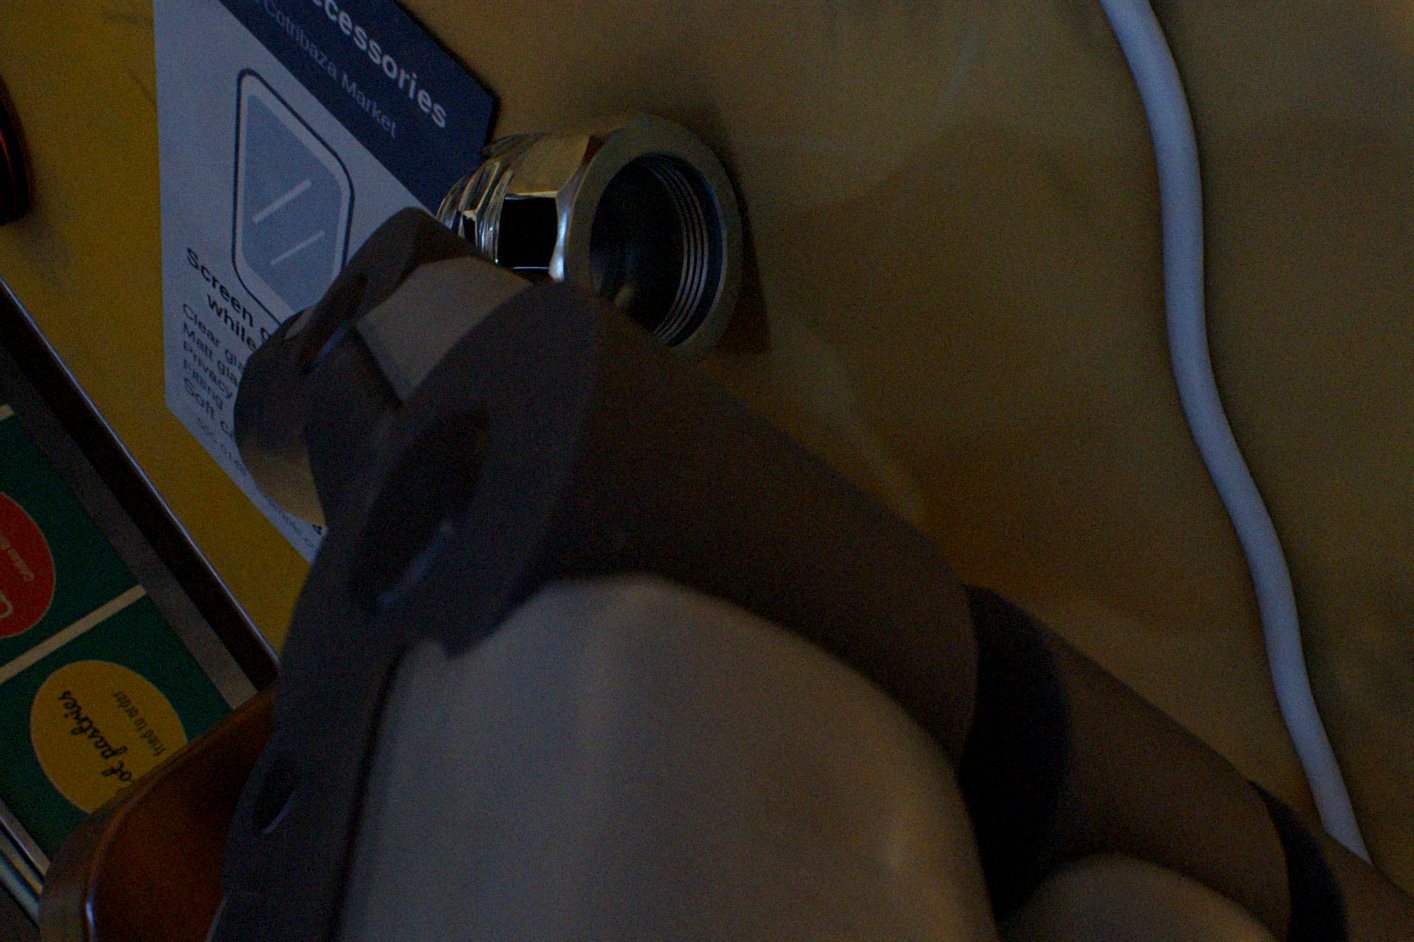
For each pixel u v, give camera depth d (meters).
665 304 0.182
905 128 0.153
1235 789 0.067
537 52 0.189
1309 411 0.138
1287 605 0.149
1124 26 0.124
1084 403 0.157
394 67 0.212
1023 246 0.151
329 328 0.083
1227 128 0.127
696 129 0.176
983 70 0.142
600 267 0.190
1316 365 0.134
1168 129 0.127
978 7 0.138
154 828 0.144
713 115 0.173
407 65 0.210
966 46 0.142
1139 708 0.063
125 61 0.281
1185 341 0.138
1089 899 0.052
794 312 0.182
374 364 0.066
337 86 0.227
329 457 0.065
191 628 3.885
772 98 0.164
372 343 0.070
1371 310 0.127
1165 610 0.166
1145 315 0.145
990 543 0.181
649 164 0.170
